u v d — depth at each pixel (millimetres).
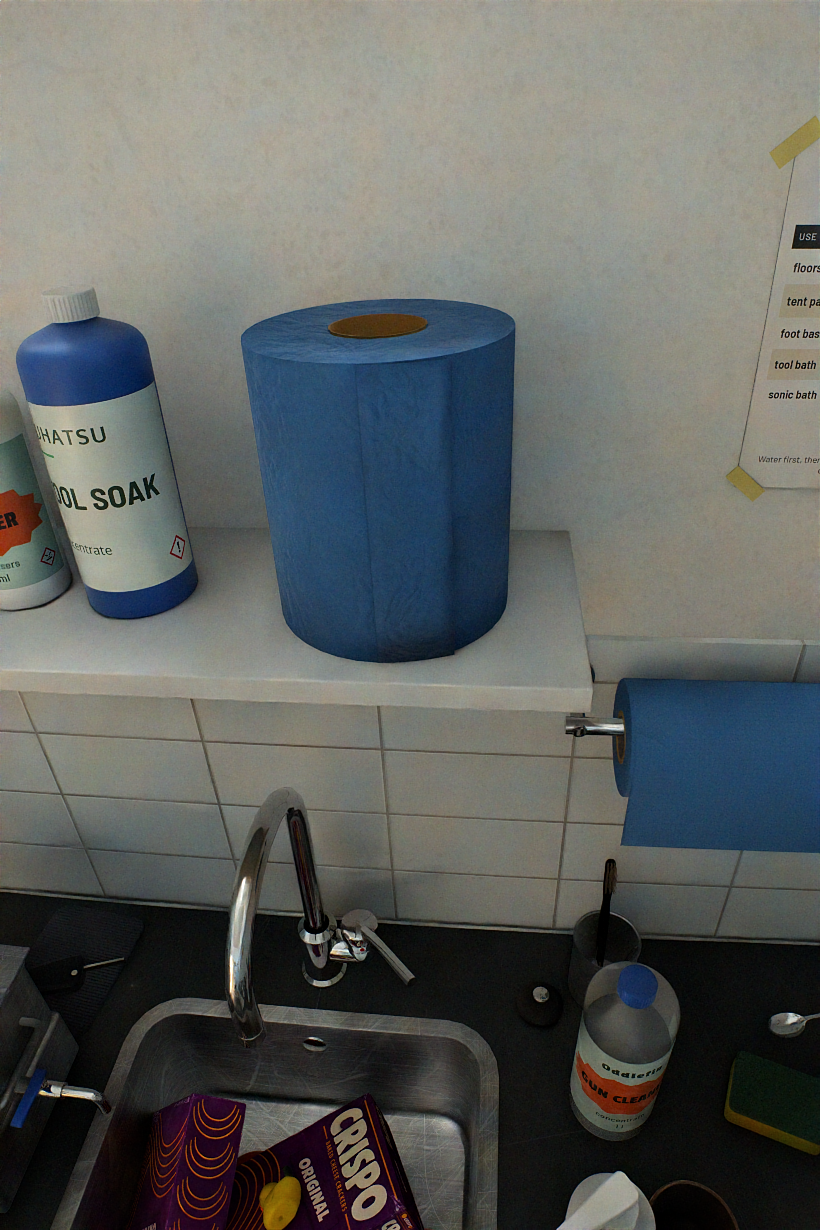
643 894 900
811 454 596
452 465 444
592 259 540
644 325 561
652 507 639
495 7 464
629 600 691
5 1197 692
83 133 527
